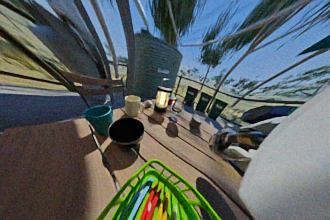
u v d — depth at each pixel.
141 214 0.109
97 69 1.263
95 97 1.447
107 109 0.235
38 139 0.185
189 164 0.220
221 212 0.145
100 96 1.500
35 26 1.250
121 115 0.349
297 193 0.053
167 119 0.420
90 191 0.125
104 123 0.198
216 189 0.168
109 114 0.207
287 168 0.058
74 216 0.113
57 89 1.740
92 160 0.157
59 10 1.274
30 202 0.123
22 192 0.130
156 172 0.167
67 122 0.233
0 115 0.947
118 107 1.667
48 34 1.010
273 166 0.061
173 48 1.586
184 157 0.236
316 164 0.056
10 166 0.151
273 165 0.061
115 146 0.207
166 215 0.113
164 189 0.142
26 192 0.129
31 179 0.138
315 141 0.063
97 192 0.125
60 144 0.178
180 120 0.445
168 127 0.361
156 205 0.123
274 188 0.056
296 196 0.052
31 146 0.174
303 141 0.065
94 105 1.482
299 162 0.058
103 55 1.126
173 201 0.131
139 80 2.128
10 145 0.175
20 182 0.137
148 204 0.115
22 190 0.131
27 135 0.192
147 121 0.362
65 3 1.058
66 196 0.123
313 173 0.055
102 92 0.582
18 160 0.156
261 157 0.067
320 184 0.052
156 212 0.118
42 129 0.206
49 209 0.118
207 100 2.364
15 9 1.386
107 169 0.150
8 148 0.171
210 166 0.216
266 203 0.055
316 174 0.054
